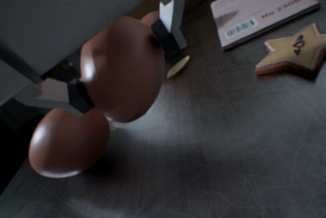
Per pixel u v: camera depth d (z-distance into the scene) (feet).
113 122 0.847
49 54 0.351
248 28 0.819
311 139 0.394
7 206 0.776
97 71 0.436
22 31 0.314
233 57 0.754
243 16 0.929
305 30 0.613
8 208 0.762
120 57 0.431
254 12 0.902
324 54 0.528
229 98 0.600
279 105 0.492
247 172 0.410
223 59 0.779
